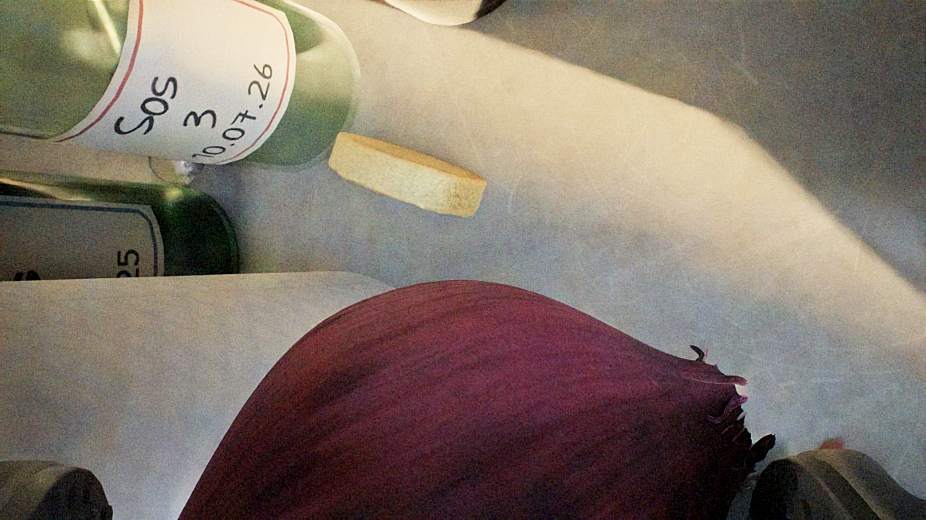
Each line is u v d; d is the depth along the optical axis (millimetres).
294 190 336
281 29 279
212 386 196
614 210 277
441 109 308
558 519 91
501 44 299
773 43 257
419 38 314
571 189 284
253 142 284
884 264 240
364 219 321
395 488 90
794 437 248
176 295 221
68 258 269
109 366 178
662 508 101
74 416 162
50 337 174
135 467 167
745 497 243
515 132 294
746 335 256
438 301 112
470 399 96
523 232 291
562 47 288
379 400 97
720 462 113
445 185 260
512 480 91
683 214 267
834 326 245
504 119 297
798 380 248
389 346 104
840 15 249
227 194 352
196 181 360
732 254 259
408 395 97
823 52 251
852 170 245
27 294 189
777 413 250
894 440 236
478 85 302
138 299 209
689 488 106
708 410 115
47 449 153
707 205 263
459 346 102
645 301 270
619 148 277
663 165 270
